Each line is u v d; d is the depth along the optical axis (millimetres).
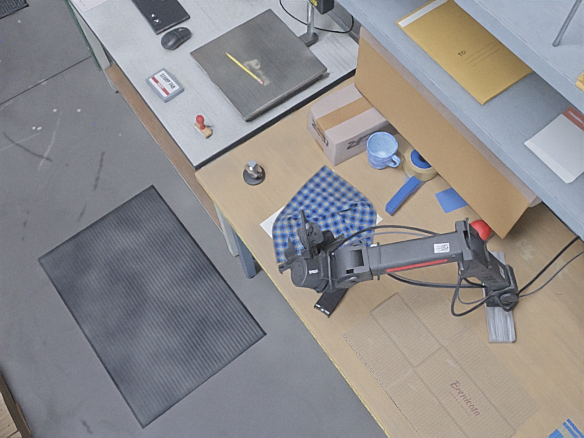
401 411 1425
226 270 2557
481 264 1155
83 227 2664
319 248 1294
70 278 2549
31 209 2710
